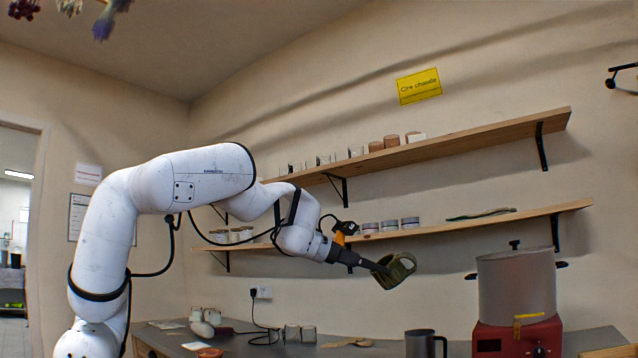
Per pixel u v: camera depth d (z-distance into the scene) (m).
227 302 1.832
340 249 0.775
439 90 1.230
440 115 1.220
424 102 1.271
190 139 2.393
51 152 1.482
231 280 1.834
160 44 1.687
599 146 0.804
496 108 1.075
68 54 1.527
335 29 1.642
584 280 0.777
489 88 1.100
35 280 1.255
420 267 1.177
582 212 0.824
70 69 1.617
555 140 0.917
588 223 0.803
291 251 0.660
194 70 2.040
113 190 0.402
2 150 2.733
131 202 0.427
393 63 1.389
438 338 0.787
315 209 0.701
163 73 2.008
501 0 1.081
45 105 1.458
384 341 1.165
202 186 0.419
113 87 1.911
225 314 1.831
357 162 1.210
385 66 1.413
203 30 1.638
